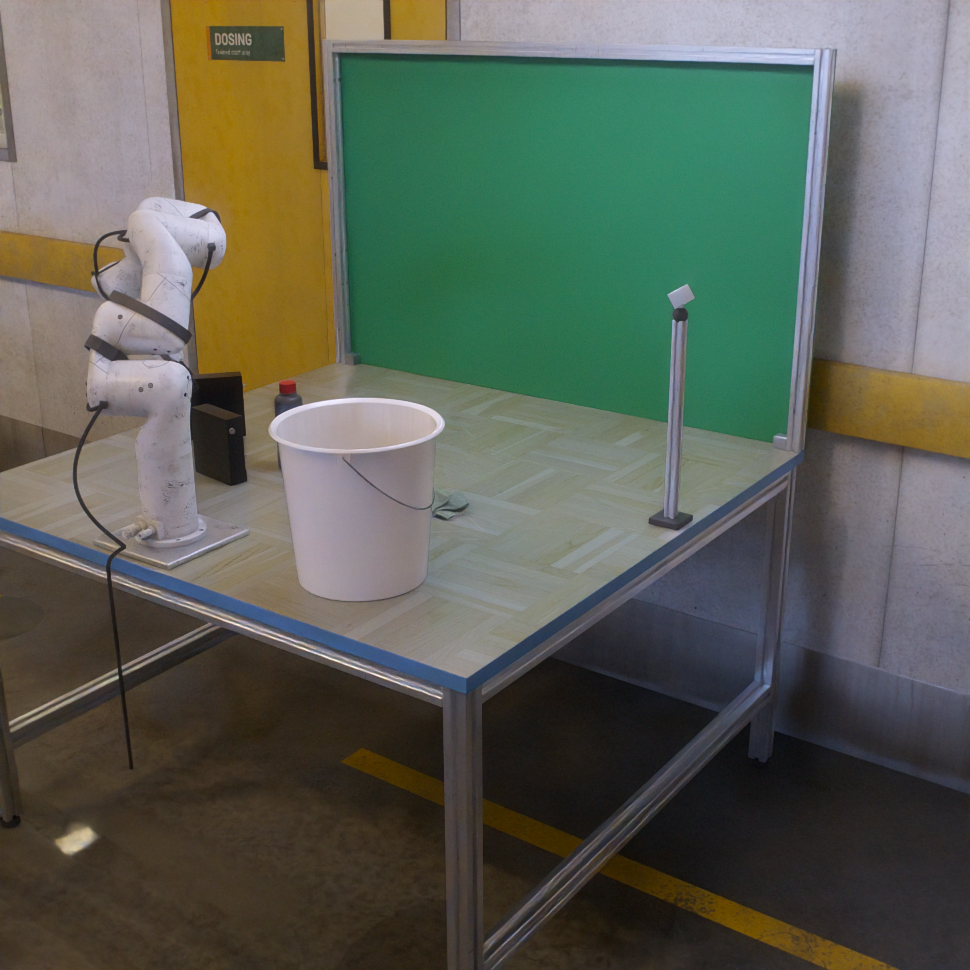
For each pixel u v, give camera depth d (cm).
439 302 323.7
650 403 296.9
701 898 258.4
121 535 232.7
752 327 276.9
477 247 312.3
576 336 303.3
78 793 293.6
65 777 299.7
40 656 355.1
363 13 483.3
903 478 279.7
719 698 324.3
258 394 318.6
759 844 274.8
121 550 224.0
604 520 241.2
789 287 269.5
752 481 260.0
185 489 227.3
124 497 253.6
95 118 402.9
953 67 249.8
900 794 291.4
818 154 254.9
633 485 258.3
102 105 399.3
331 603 208.9
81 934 248.9
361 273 335.6
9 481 262.3
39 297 446.3
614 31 290.4
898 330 271.2
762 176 266.0
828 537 294.4
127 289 262.2
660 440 284.1
